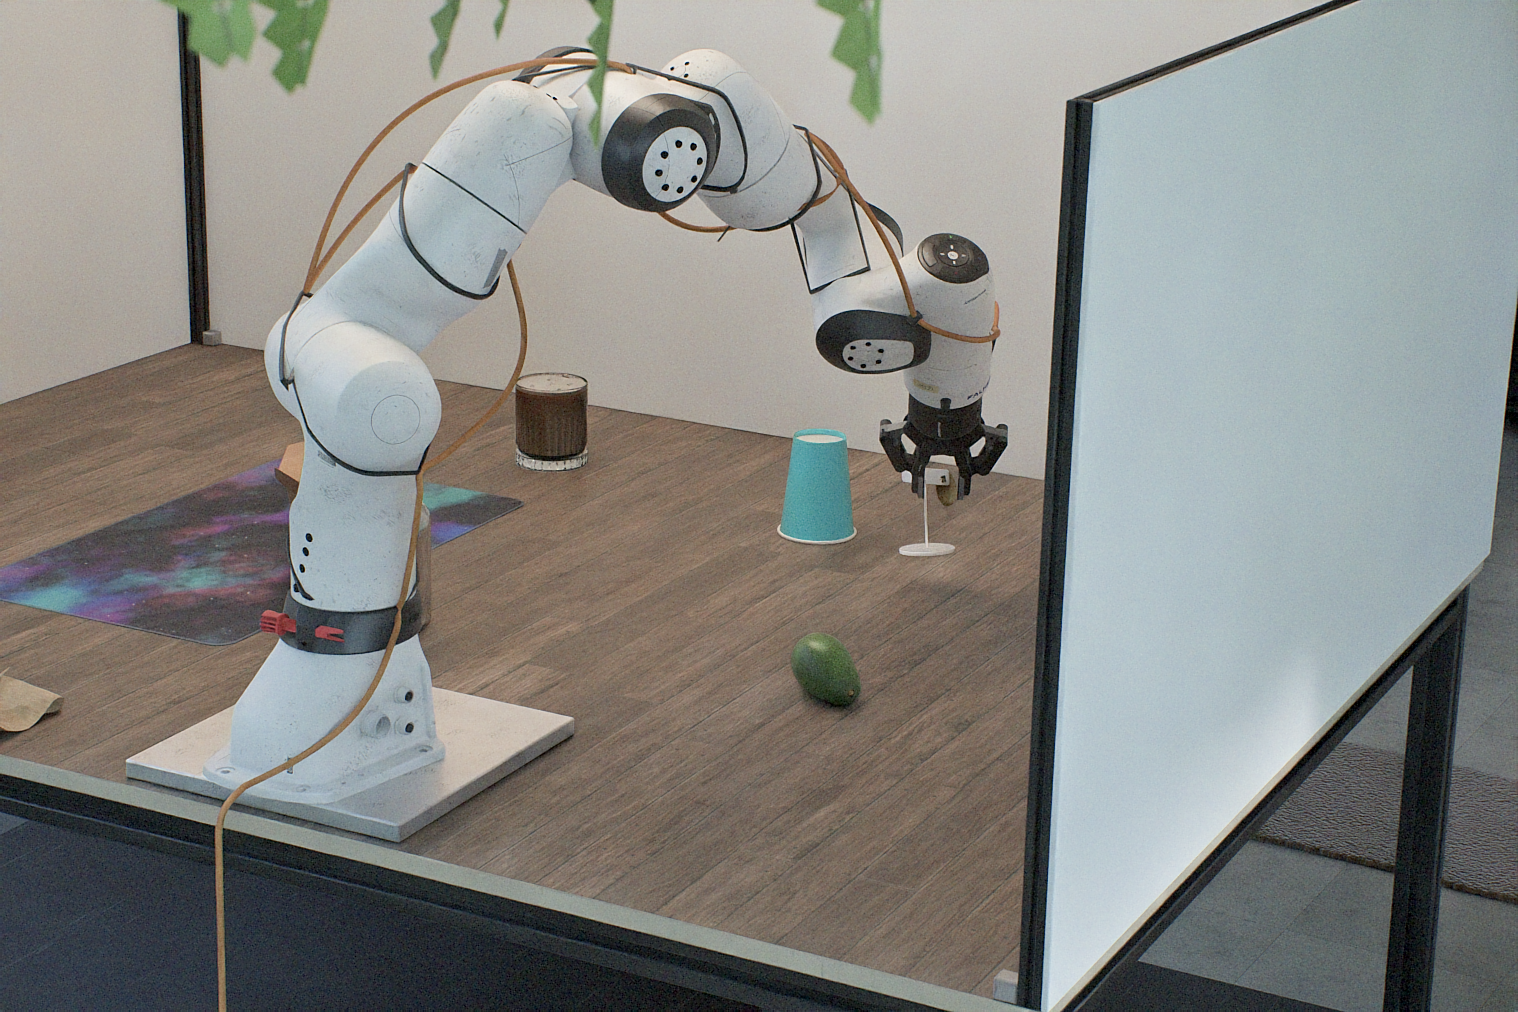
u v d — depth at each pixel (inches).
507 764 105.09
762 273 145.77
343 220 156.72
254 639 118.08
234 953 141.83
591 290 150.64
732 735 109.41
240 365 158.26
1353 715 118.16
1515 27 120.50
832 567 128.27
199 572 125.64
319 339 101.18
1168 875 97.45
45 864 151.09
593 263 150.18
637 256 148.86
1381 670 119.30
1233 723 101.35
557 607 122.50
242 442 144.45
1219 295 92.60
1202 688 97.58
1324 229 101.54
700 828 101.24
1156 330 87.86
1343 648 112.64
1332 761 191.82
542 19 147.96
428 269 100.59
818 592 125.06
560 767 106.12
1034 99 136.82
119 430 145.91
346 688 102.27
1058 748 86.39
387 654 102.64
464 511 134.59
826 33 140.89
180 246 160.54
